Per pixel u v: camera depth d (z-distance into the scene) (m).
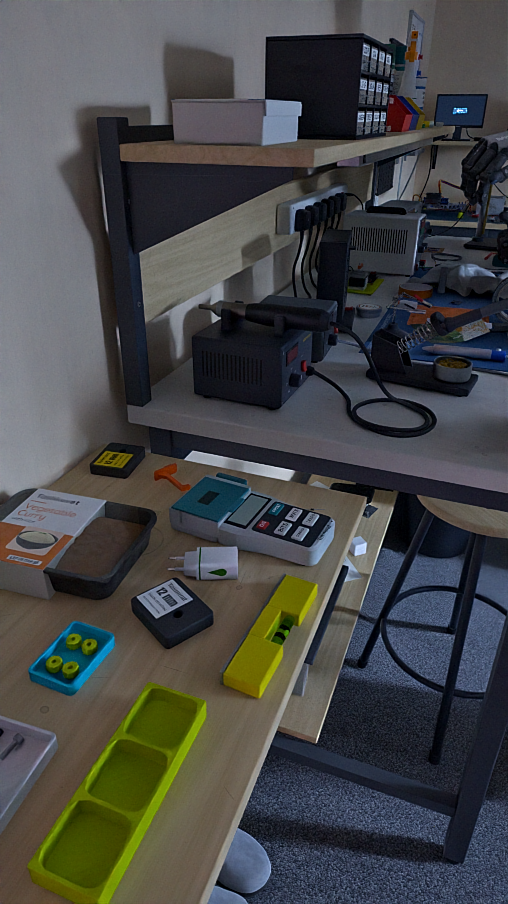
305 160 0.709
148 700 0.533
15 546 0.664
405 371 1.048
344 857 1.227
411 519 2.043
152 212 0.820
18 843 0.435
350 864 1.216
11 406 0.755
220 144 0.765
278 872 1.202
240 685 0.545
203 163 0.753
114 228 0.836
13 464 0.777
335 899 1.161
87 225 0.830
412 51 1.597
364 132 0.975
